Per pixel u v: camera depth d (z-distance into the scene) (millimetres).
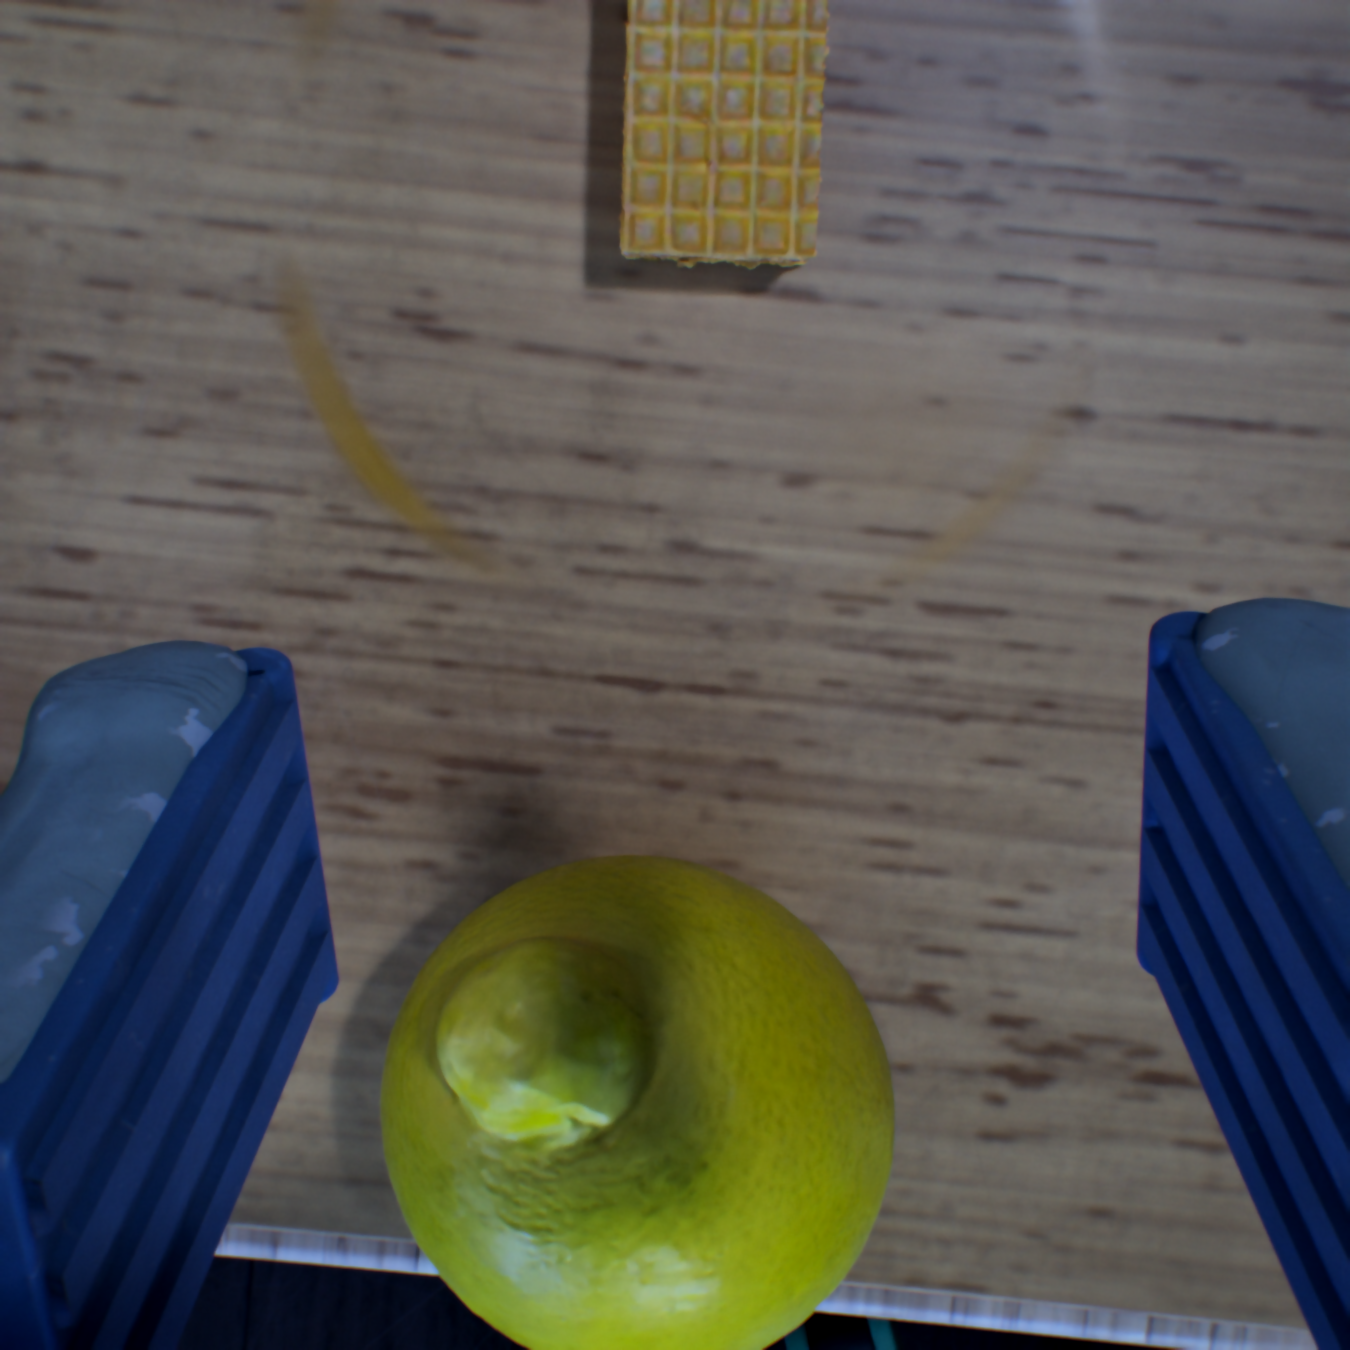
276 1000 134
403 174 347
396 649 357
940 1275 372
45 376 351
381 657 357
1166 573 356
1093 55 344
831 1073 306
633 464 353
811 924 364
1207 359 351
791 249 324
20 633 357
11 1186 102
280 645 357
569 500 354
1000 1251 371
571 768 360
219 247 348
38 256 348
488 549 355
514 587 356
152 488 353
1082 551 355
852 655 357
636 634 357
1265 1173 122
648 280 349
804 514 354
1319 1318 115
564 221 348
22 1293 105
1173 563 355
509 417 352
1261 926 117
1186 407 352
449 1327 1155
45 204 347
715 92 321
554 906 308
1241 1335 375
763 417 352
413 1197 308
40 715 131
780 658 357
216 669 133
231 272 349
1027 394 352
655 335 350
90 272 349
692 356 351
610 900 307
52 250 348
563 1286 298
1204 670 129
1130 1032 366
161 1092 117
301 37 344
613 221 348
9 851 120
